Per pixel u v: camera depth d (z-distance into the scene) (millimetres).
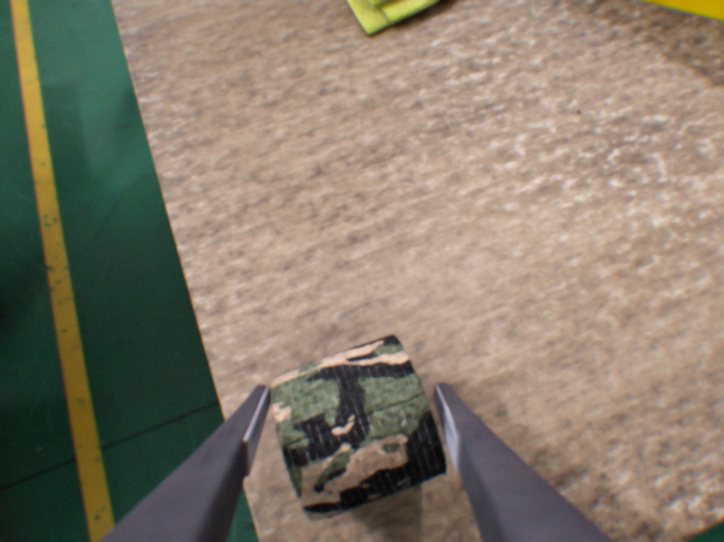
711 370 200
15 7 1455
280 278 223
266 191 241
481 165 243
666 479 185
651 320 210
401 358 159
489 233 228
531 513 99
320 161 247
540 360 204
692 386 198
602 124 251
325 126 256
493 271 221
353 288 220
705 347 204
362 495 150
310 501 147
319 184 242
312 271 224
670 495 182
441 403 157
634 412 195
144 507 102
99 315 1056
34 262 1111
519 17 283
